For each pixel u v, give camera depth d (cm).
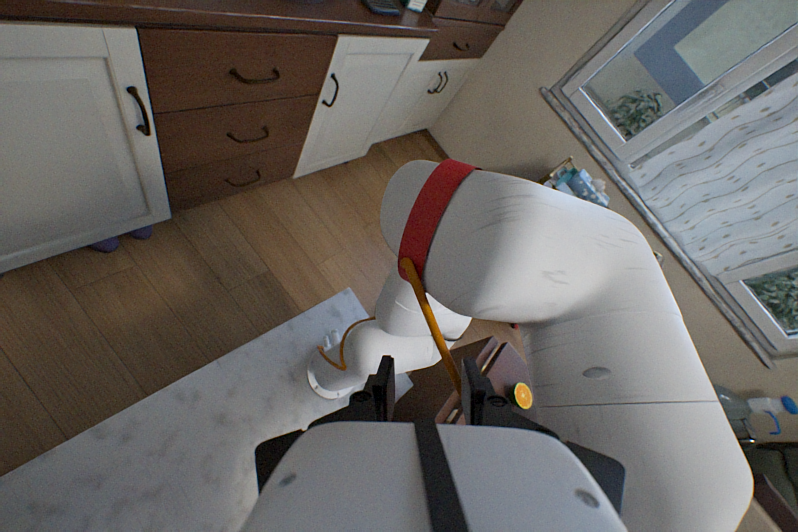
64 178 75.0
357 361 47.2
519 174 208.9
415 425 11.0
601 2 146.9
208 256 125.4
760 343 172.7
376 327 48.6
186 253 121.9
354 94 123.9
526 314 16.0
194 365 108.0
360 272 158.7
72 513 45.2
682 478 12.0
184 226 125.7
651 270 16.2
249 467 57.5
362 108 136.3
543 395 16.8
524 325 18.3
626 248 16.3
